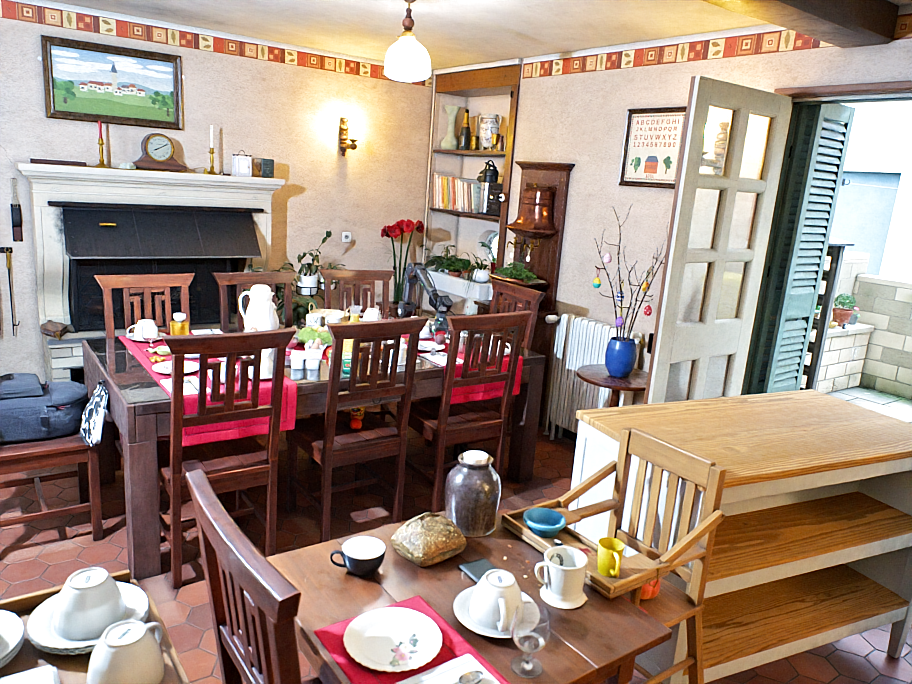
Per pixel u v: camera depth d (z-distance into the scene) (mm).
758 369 3793
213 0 3763
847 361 6479
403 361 3457
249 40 4793
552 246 4679
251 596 1133
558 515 1906
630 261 4195
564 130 4556
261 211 4867
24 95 4138
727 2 2507
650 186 4004
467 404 3826
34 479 3220
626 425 2376
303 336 3649
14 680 1112
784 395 2888
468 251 6049
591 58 4318
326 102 5215
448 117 5710
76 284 4263
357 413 3460
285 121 5072
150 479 2745
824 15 2623
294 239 5326
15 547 2984
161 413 2711
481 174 5347
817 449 2282
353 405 3214
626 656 1444
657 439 1998
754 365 3778
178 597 2729
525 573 1709
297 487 3371
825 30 2808
